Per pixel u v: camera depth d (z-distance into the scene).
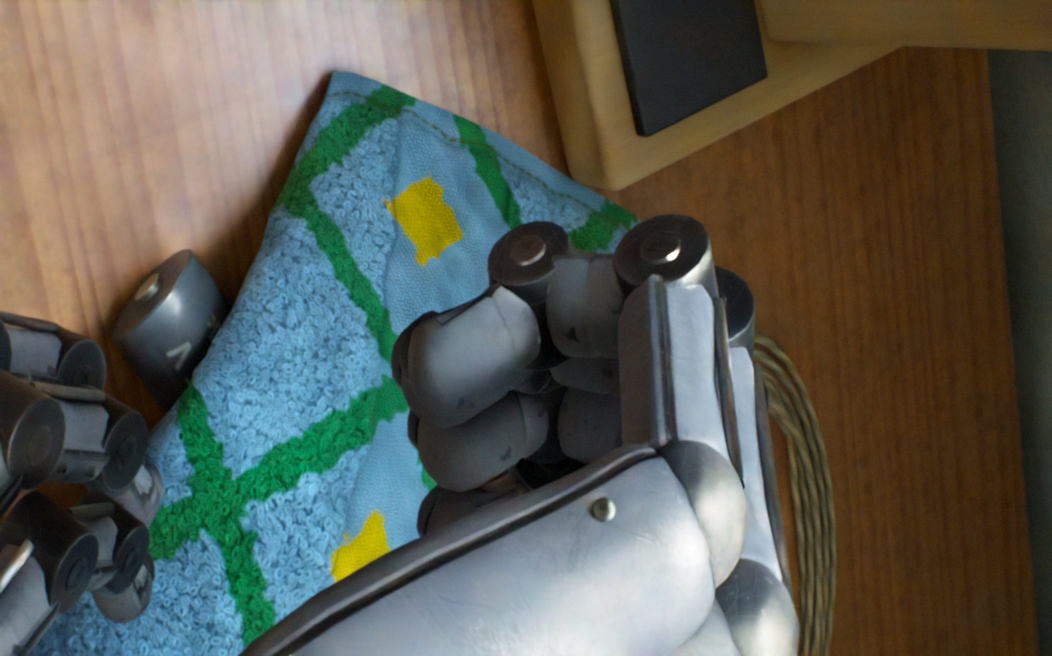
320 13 0.437
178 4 0.420
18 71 0.405
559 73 0.455
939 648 0.553
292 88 0.435
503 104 0.462
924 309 0.535
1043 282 0.566
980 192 0.540
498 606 0.188
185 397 0.390
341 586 0.192
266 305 0.401
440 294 0.426
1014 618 0.566
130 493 0.353
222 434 0.387
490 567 0.190
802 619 0.524
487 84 0.460
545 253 0.238
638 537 0.193
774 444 0.515
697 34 0.446
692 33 0.445
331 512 0.395
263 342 0.396
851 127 0.515
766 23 0.458
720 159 0.495
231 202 0.432
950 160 0.533
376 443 0.403
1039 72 0.547
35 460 0.321
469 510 0.270
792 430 0.506
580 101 0.448
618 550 0.193
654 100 0.442
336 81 0.435
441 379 0.232
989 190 0.541
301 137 0.438
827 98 0.510
